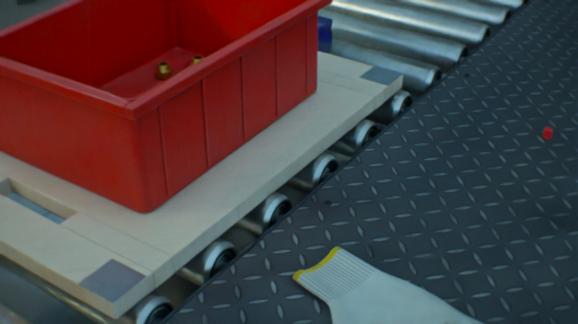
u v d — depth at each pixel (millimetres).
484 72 1249
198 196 910
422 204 938
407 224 904
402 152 1039
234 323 767
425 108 1144
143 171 846
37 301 1182
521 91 1192
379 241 877
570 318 764
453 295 799
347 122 1071
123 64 1164
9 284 1215
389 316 768
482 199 945
